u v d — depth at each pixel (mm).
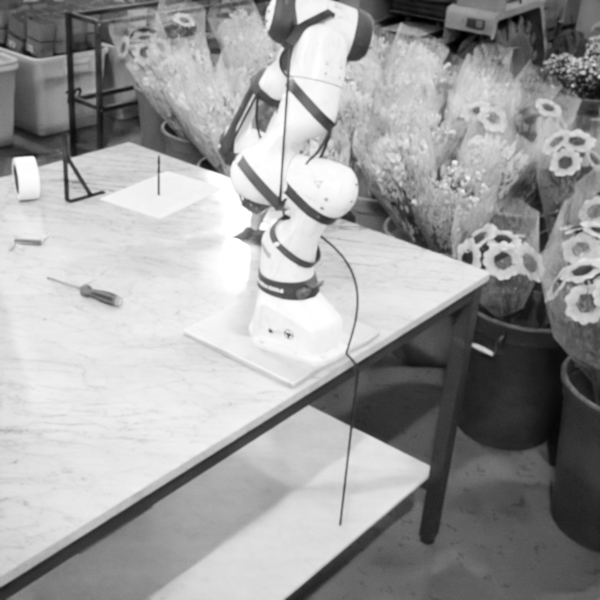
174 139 4350
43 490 1581
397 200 3614
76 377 1884
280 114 1880
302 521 2506
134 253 2393
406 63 4633
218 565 2345
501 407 3151
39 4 5794
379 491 2634
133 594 2244
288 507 2551
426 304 2251
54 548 1480
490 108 3866
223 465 2691
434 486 2710
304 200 1862
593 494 2733
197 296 2213
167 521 2472
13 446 1679
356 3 5574
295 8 1903
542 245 3672
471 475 3107
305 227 1894
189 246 2449
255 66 4611
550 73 5588
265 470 2683
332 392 3485
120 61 5879
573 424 2718
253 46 4781
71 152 5466
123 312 2125
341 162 3325
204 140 3744
